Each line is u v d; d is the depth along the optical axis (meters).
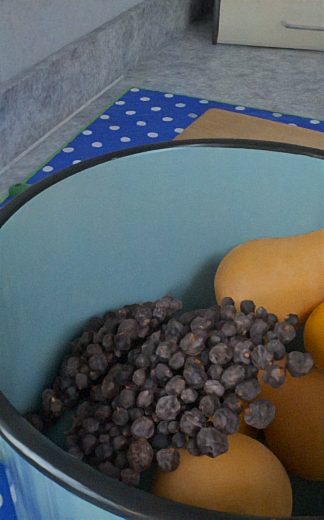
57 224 0.373
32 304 0.375
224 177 0.416
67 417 0.457
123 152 0.388
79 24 0.887
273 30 1.164
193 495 0.281
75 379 0.341
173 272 0.456
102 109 0.928
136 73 1.054
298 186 0.411
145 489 0.416
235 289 0.395
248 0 1.151
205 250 0.450
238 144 0.403
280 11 1.150
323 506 0.407
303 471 0.370
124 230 0.417
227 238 0.445
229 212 0.432
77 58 0.882
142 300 0.461
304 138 0.819
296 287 0.384
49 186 0.356
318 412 0.362
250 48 1.180
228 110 0.933
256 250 0.401
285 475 0.299
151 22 1.100
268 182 0.415
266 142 0.404
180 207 0.425
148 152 0.393
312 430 0.359
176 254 0.447
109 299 0.442
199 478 0.283
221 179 0.417
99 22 0.943
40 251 0.367
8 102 0.748
